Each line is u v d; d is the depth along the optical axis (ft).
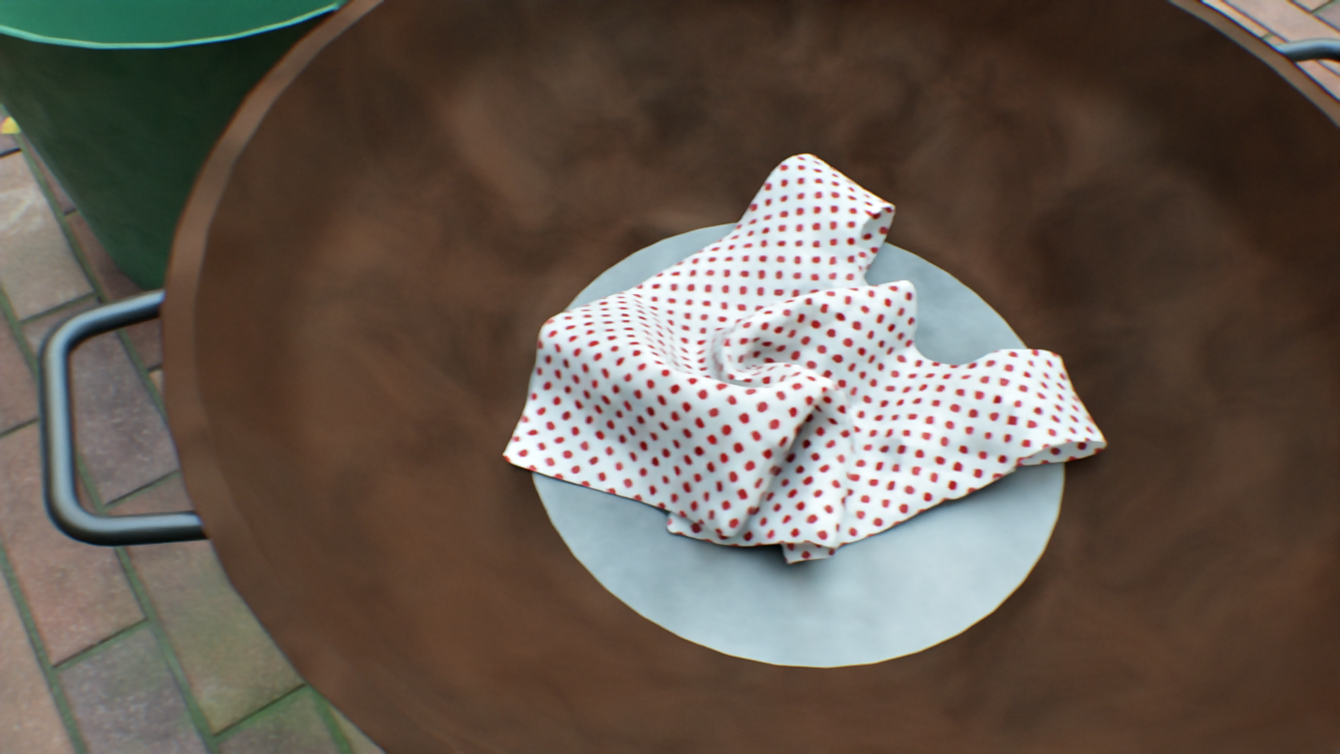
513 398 2.057
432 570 1.662
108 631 2.548
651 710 1.607
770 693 1.733
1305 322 1.904
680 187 2.353
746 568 1.886
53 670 2.503
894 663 1.792
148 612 2.595
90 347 3.019
